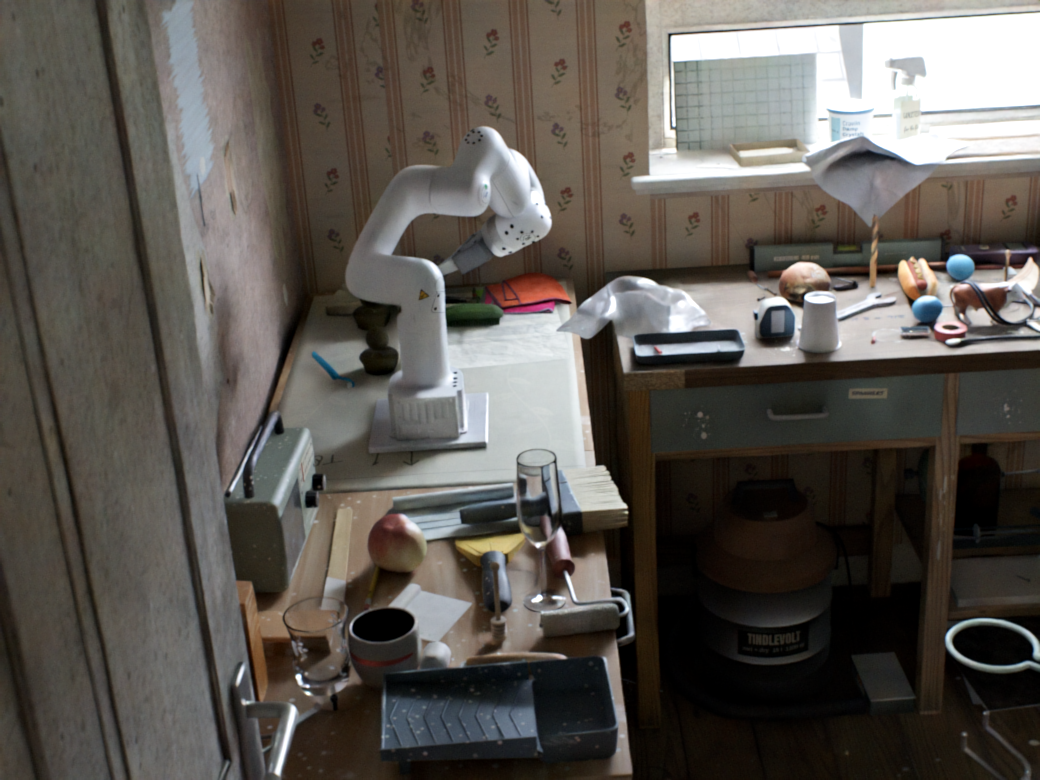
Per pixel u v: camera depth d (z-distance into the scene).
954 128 3.278
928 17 3.224
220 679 1.444
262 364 2.732
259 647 1.868
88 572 1.092
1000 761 2.926
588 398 3.348
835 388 2.771
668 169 3.171
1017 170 3.131
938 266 3.103
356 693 1.876
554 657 1.877
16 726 0.952
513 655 1.884
